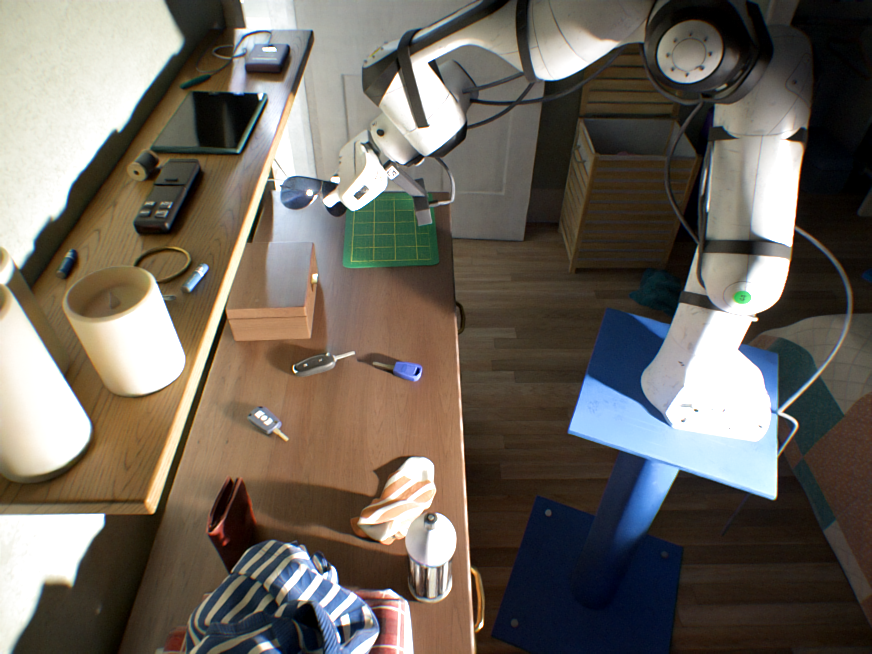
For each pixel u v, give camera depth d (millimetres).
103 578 847
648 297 2580
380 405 1136
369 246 1470
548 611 1707
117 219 783
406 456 1059
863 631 1702
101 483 517
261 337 1240
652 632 1675
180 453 1115
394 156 1048
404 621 812
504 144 2588
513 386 2296
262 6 4420
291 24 2314
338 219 1550
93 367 607
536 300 2639
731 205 830
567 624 1684
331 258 1438
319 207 1585
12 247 660
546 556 1820
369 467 1042
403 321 1295
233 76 1096
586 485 2006
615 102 2650
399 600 825
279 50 1143
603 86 2543
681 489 2004
